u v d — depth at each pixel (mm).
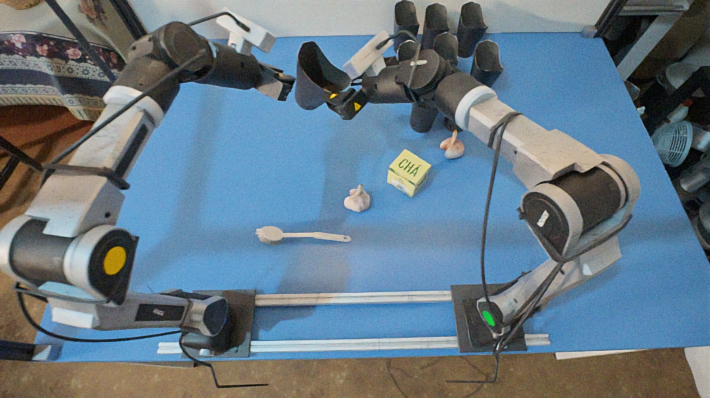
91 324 343
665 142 1640
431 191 851
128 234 344
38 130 1832
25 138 1810
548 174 345
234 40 499
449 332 707
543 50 1066
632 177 338
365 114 958
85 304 339
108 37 1131
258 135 930
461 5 1018
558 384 1285
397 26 962
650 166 878
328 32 1090
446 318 719
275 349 677
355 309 729
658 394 1265
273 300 719
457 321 691
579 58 1050
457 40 1023
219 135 931
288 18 1044
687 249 780
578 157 346
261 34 476
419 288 747
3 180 1485
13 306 1425
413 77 490
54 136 1813
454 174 872
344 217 822
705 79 1290
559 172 343
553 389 1278
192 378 1304
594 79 1011
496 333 577
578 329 707
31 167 1613
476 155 896
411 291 725
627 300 731
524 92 990
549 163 347
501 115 410
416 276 759
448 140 876
